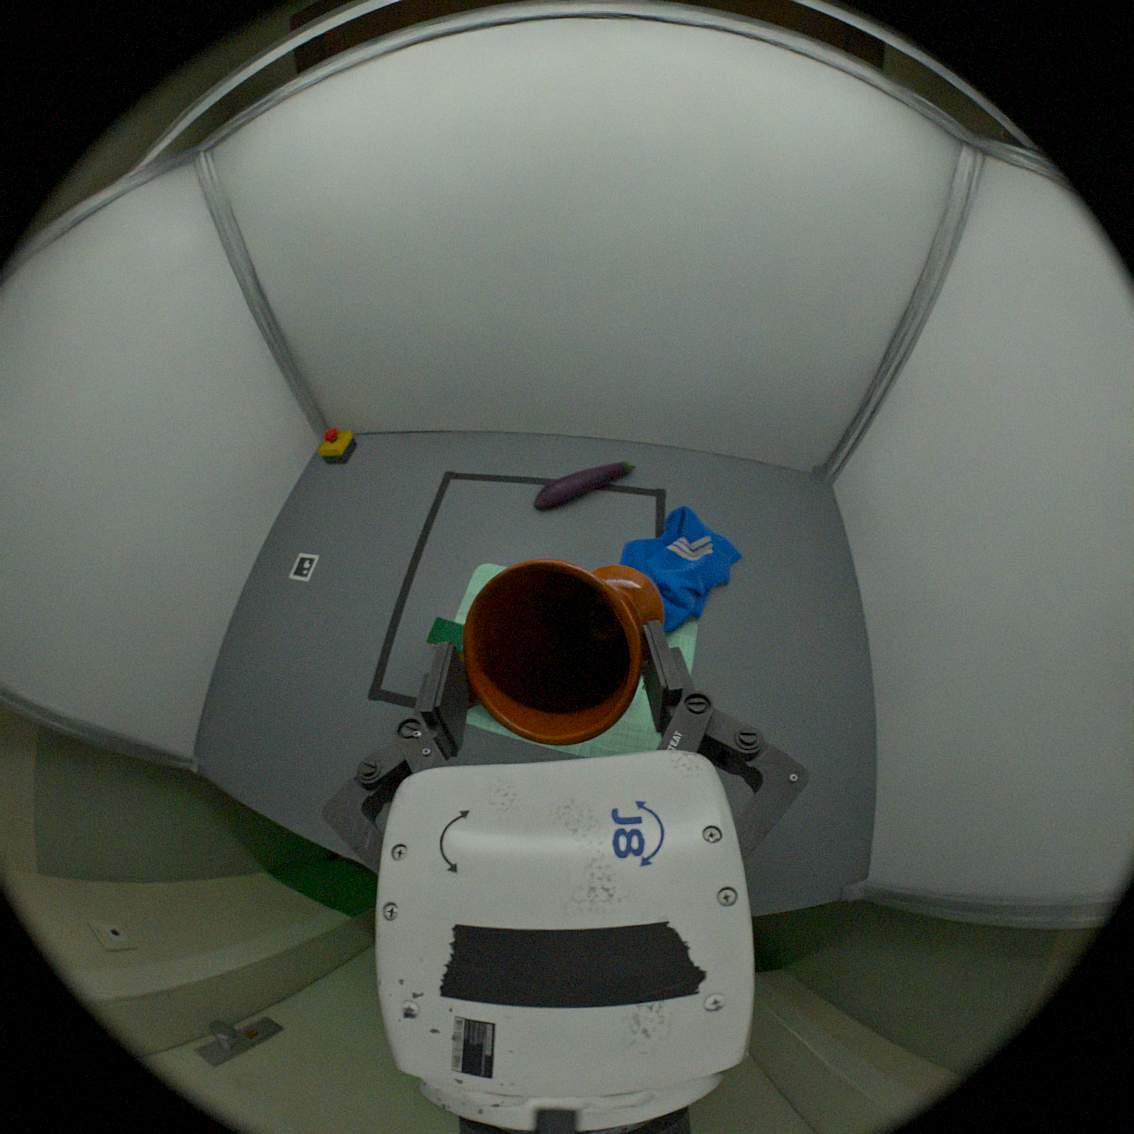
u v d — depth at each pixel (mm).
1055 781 122
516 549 711
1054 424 159
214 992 171
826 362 547
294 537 747
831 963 447
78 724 224
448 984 51
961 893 186
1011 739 217
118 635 351
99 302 155
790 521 732
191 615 538
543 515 746
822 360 546
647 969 52
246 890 560
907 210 225
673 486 775
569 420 812
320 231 409
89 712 263
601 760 106
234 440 595
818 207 302
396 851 83
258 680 592
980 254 173
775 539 711
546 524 736
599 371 688
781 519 734
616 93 217
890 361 478
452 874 76
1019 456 234
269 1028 201
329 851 1065
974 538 339
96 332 179
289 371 676
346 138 251
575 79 200
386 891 72
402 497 782
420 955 57
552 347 653
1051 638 184
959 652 354
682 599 603
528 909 67
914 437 469
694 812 87
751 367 609
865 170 205
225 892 489
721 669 596
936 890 233
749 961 51
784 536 714
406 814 93
